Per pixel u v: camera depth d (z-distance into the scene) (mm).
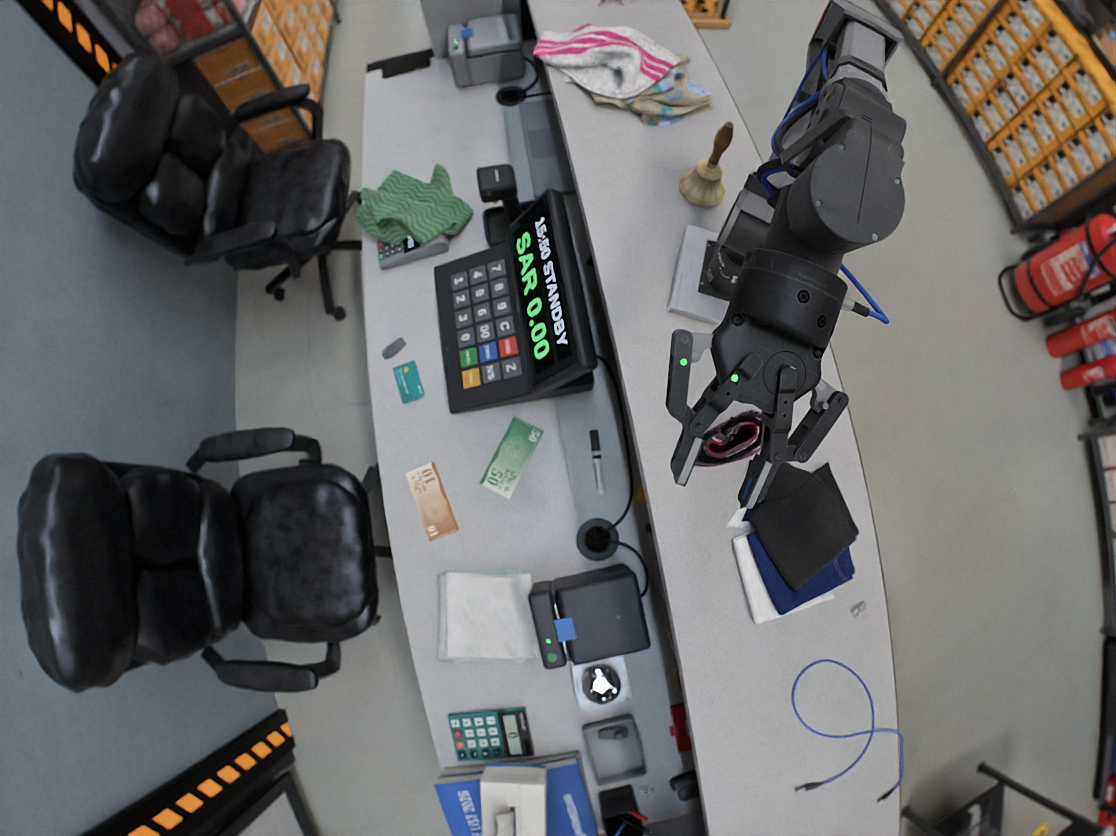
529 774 752
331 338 1794
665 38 823
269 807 1174
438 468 958
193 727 1040
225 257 1352
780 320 277
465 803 768
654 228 729
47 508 573
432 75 1161
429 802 1462
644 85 751
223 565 1040
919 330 1868
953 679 1573
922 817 1438
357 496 1220
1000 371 1848
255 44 1257
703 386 682
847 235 220
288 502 1175
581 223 1069
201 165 1159
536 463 965
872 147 208
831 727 588
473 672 882
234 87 1425
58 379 845
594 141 760
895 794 560
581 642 770
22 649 577
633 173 748
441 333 980
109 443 1017
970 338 1873
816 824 554
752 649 612
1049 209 1712
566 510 949
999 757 1483
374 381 989
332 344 1789
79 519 628
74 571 595
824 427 311
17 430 696
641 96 760
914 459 1756
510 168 876
